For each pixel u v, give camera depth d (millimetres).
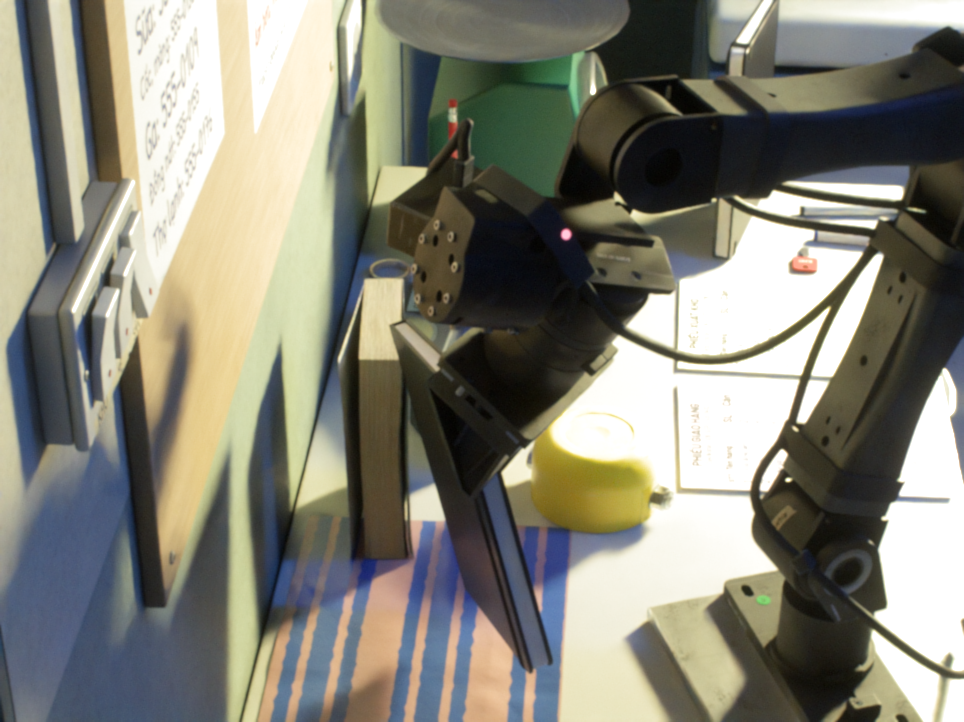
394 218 1207
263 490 1479
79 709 979
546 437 1596
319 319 1721
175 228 1087
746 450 1677
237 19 1236
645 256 1187
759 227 1991
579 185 1191
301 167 1509
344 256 1861
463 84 1867
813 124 1161
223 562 1335
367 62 1963
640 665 1463
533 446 1610
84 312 872
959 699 1415
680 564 1558
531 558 1563
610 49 2897
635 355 1801
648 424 1713
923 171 1281
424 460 1670
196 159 1132
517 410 1218
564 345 1189
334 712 1420
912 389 1302
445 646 1477
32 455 881
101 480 1003
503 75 1830
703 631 1476
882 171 2281
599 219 1167
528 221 1129
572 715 1420
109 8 929
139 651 1102
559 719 1415
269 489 1505
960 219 1251
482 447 1283
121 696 1065
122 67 958
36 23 843
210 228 1183
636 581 1542
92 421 896
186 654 1228
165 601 1107
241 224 1280
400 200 1204
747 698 1417
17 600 867
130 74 974
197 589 1253
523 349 1204
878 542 1366
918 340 1284
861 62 2209
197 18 1118
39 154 871
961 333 1294
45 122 867
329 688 1440
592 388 1757
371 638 1483
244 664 1431
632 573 1549
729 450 1677
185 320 1125
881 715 1388
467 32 1844
